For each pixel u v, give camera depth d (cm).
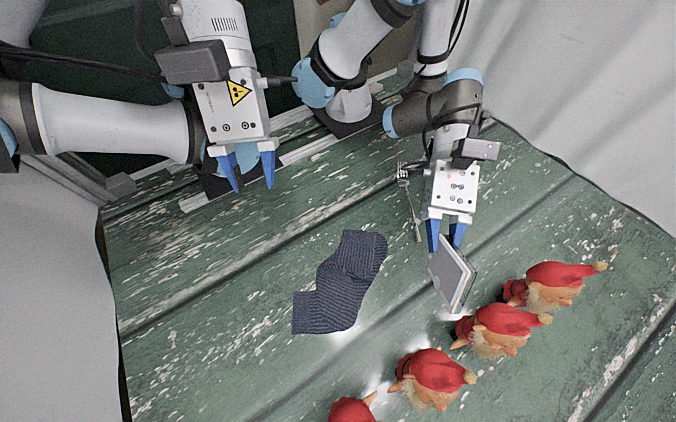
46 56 26.5
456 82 36.5
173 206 53.3
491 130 64.9
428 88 44.3
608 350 38.3
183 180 57.1
